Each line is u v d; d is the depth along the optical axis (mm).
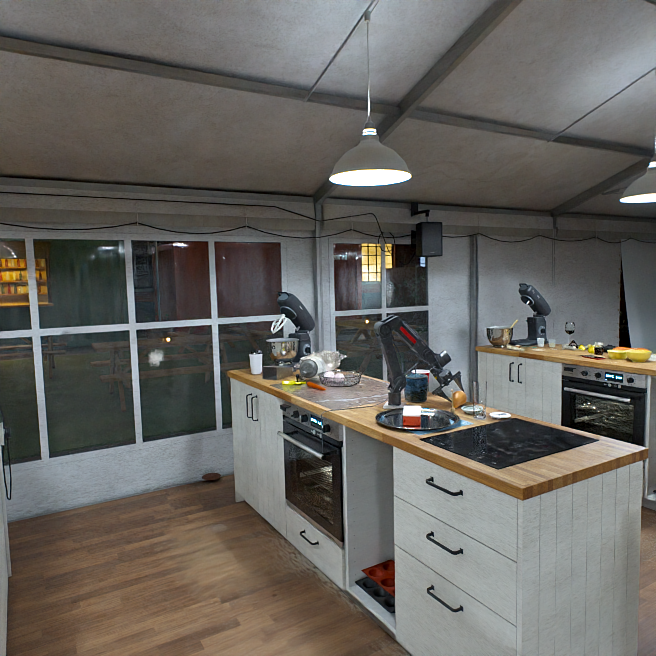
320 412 2524
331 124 3483
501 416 2242
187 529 3313
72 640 2306
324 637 2285
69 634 2346
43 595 2646
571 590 1688
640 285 6875
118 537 3231
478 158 4351
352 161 2412
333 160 3940
